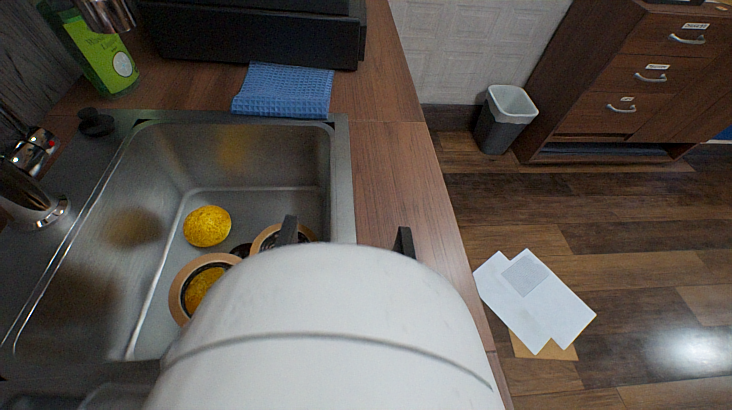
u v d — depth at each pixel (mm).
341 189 374
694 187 1762
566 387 1065
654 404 1056
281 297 57
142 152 417
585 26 1291
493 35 1473
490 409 51
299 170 518
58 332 286
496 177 1674
